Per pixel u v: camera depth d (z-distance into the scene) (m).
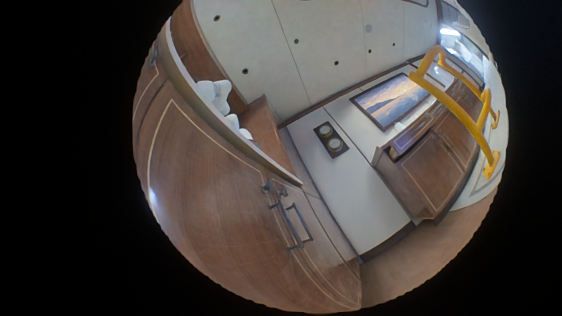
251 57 1.190
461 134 0.813
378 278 0.350
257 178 0.353
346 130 1.711
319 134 1.742
